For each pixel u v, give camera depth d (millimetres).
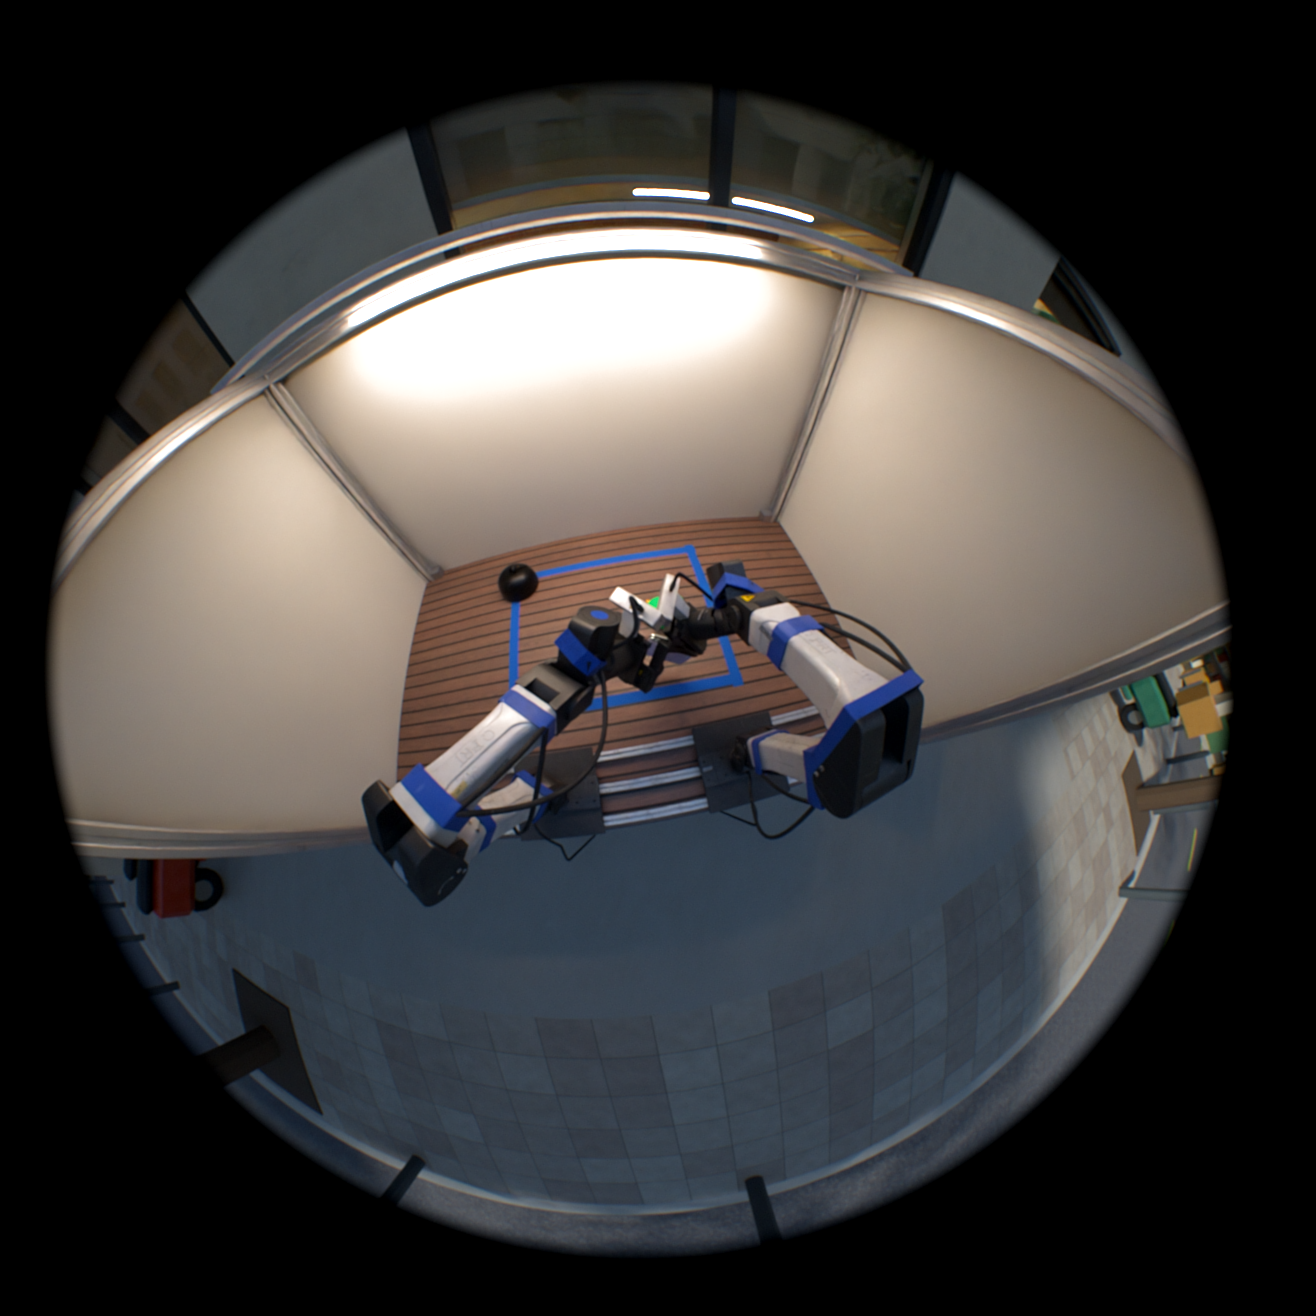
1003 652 287
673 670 708
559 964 939
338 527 478
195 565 160
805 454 663
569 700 321
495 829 304
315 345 183
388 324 234
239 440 182
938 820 1076
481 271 204
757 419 594
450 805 195
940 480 325
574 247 202
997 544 261
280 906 864
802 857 1107
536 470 659
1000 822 984
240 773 221
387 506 599
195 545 155
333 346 214
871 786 198
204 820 141
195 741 156
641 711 669
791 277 259
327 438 365
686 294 312
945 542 360
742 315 348
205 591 183
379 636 634
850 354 368
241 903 783
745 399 540
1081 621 152
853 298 257
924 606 446
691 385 505
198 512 148
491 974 895
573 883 1113
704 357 441
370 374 300
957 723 370
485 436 531
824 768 234
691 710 665
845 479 564
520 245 181
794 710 653
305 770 351
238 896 801
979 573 308
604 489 766
